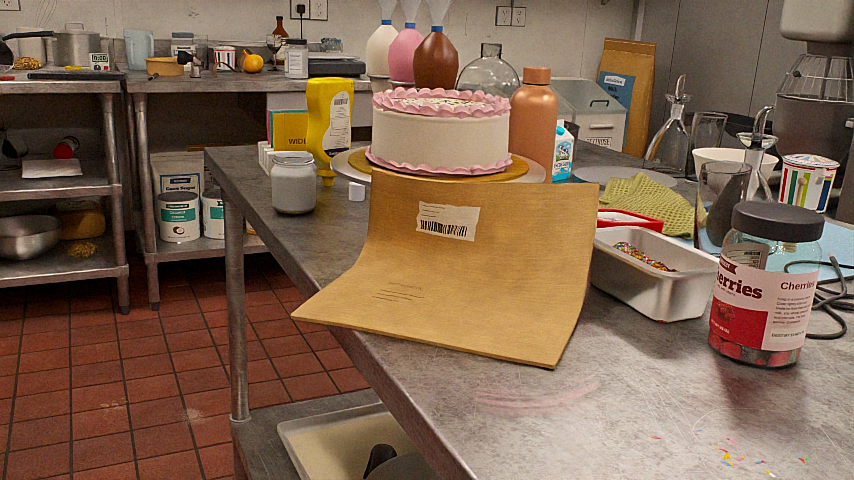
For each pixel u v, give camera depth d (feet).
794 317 2.423
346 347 2.704
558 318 2.749
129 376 8.196
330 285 2.966
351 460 5.516
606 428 2.086
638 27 14.133
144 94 8.973
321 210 4.020
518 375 2.357
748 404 2.249
